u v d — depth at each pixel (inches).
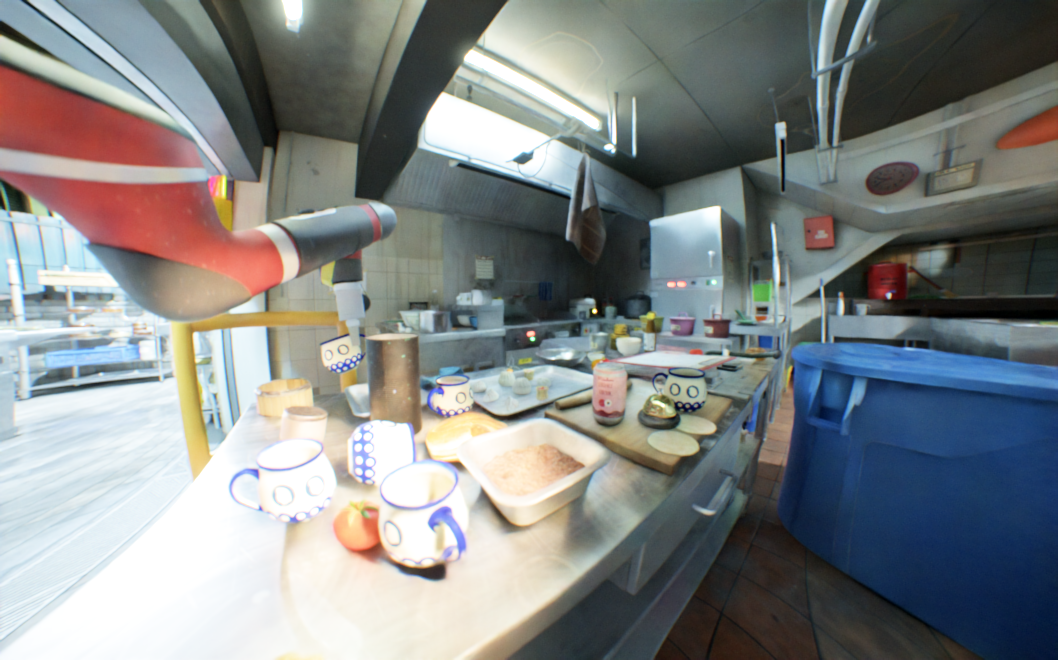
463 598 7.78
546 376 37.15
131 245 7.20
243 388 65.77
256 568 7.59
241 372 65.62
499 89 67.25
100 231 6.84
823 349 40.49
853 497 27.54
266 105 56.98
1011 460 21.98
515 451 15.73
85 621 6.61
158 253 7.66
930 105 55.27
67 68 6.27
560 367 38.72
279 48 44.87
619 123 81.37
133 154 6.66
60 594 29.62
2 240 91.87
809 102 55.04
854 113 57.61
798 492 34.97
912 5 37.30
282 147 74.77
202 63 30.00
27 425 68.35
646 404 20.00
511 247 130.63
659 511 12.47
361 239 19.36
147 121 6.98
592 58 55.85
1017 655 23.48
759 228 121.35
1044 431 21.06
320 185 83.00
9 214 92.84
